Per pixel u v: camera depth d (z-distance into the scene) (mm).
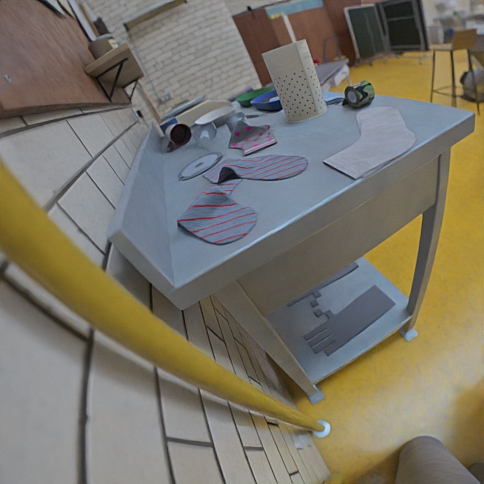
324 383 878
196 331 402
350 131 389
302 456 482
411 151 282
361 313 830
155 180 495
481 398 536
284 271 372
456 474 168
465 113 292
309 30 4638
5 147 151
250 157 471
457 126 285
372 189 294
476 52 1607
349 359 737
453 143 302
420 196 394
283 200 315
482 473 312
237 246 285
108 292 126
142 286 309
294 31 4583
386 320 772
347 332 804
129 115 917
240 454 254
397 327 737
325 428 735
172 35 2417
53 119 261
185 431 198
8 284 113
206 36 2550
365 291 885
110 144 478
